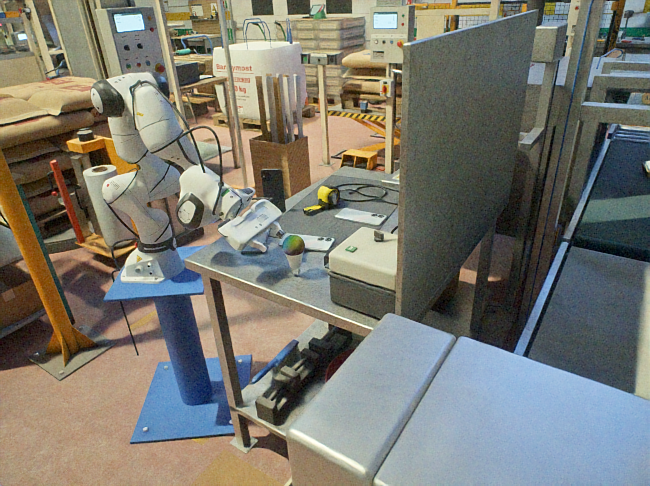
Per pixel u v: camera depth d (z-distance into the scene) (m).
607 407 0.522
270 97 3.479
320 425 0.518
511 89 1.360
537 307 1.360
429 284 1.128
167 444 1.818
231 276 1.304
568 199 1.998
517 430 0.501
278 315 2.512
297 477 0.541
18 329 2.509
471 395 0.546
